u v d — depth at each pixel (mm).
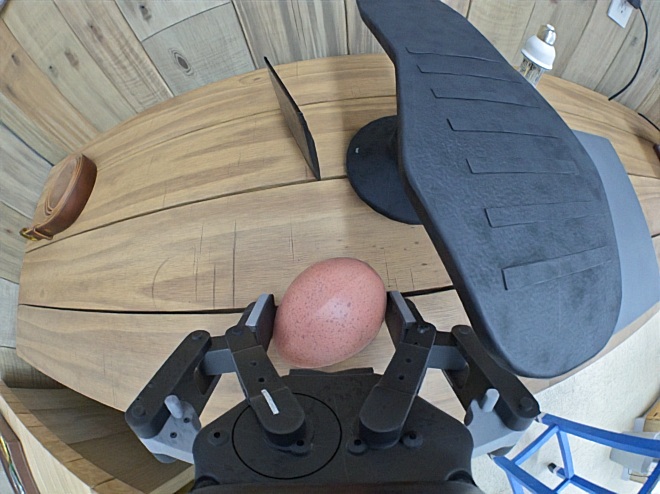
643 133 213
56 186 243
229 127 254
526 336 51
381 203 194
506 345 51
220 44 259
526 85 82
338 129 235
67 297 208
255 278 193
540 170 65
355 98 251
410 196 73
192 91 296
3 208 204
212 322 185
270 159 230
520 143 70
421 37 97
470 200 65
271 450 52
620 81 205
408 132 75
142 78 267
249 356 83
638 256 150
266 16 231
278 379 73
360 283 130
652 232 154
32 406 141
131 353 180
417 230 194
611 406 586
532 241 59
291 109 159
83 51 170
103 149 290
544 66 183
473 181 67
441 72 84
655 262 140
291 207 211
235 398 164
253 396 65
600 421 578
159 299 195
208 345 99
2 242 203
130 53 218
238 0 200
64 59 159
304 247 198
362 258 191
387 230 196
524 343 51
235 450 51
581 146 69
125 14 157
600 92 264
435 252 186
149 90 293
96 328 191
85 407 246
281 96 177
